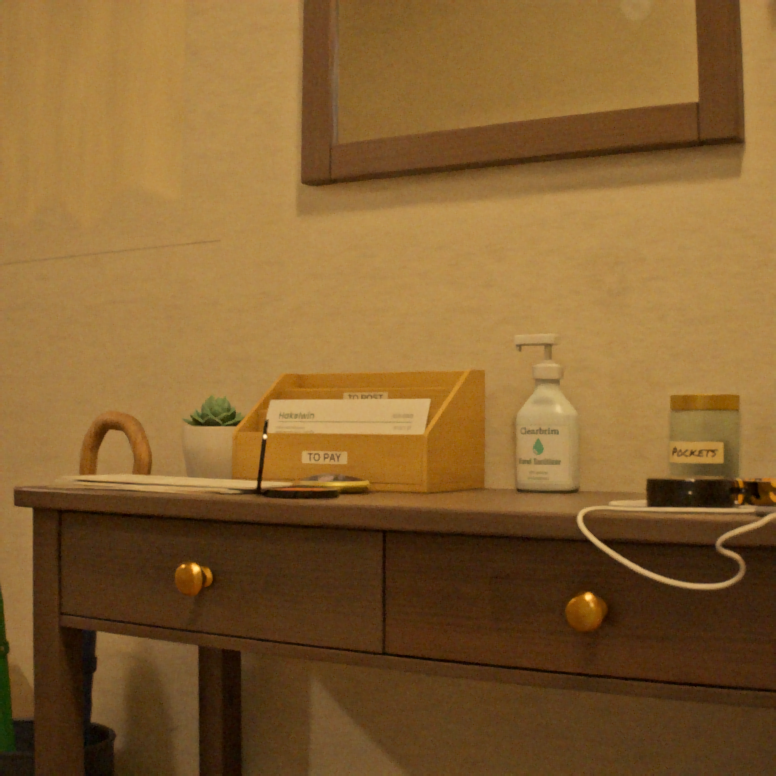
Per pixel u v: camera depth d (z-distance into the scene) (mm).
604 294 1477
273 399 1617
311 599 1260
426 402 1470
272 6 1745
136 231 1859
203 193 1795
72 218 1929
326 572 1252
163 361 1821
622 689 1088
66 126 1944
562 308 1504
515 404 1532
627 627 1088
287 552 1277
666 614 1070
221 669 1667
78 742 1456
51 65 1969
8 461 1984
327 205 1684
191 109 1813
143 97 1862
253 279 1743
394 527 1191
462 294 1575
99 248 1896
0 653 1773
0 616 1789
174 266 1818
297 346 1700
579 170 1499
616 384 1466
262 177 1742
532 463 1437
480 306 1561
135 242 1859
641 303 1453
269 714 1703
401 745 1595
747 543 1017
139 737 1823
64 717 1440
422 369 1600
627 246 1464
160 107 1844
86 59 1928
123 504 1368
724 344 1400
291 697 1686
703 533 1037
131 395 1851
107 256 1887
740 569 988
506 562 1151
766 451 1371
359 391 1563
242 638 1306
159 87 1847
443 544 1185
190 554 1342
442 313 1588
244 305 1749
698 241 1420
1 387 1998
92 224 1905
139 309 1849
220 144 1783
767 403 1372
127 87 1880
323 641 1250
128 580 1386
